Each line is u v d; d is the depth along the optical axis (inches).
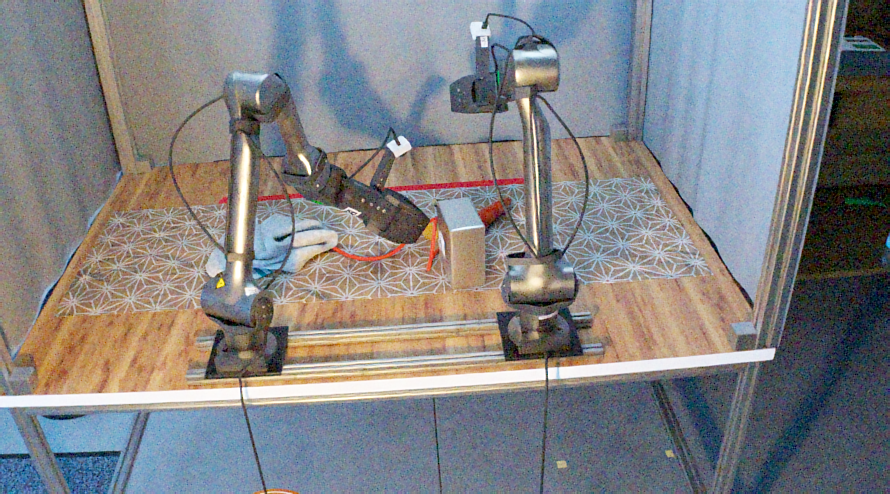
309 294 61.65
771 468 79.75
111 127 80.30
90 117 73.73
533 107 49.18
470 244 59.19
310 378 53.08
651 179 75.59
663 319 56.91
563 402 90.57
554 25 77.94
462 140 84.11
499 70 57.65
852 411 85.80
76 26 70.76
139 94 79.46
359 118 82.52
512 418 88.80
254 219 50.87
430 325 56.40
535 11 77.14
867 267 93.15
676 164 73.45
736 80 57.99
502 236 67.73
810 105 43.92
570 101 82.28
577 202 72.24
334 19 76.76
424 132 83.44
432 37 78.30
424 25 77.54
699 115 66.43
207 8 75.41
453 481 81.25
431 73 80.24
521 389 54.41
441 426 88.25
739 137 58.11
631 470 81.12
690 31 66.51
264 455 85.37
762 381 91.38
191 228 71.43
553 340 52.50
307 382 52.89
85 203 72.34
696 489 67.71
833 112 82.00
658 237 66.47
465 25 77.68
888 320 99.50
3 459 84.57
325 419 89.94
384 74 79.92
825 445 81.78
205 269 65.37
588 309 58.42
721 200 63.18
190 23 75.98
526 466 82.52
